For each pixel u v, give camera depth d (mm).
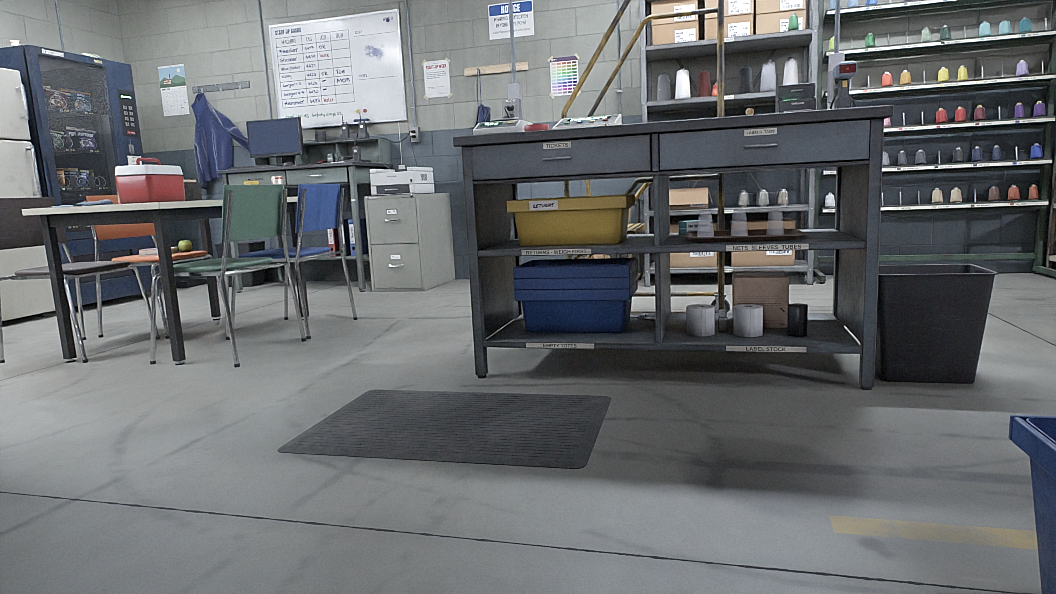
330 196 3736
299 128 5394
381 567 1316
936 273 2406
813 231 2630
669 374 2537
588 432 1959
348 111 5589
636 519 1455
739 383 2383
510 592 1213
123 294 5157
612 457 1791
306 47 5592
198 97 5884
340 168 5020
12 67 4519
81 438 2146
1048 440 1017
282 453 1934
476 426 2051
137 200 3032
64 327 3192
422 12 5298
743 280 2562
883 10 4366
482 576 1268
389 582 1263
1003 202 4308
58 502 1681
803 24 4322
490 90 5259
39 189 4507
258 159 5733
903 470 1629
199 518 1559
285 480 1747
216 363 3066
